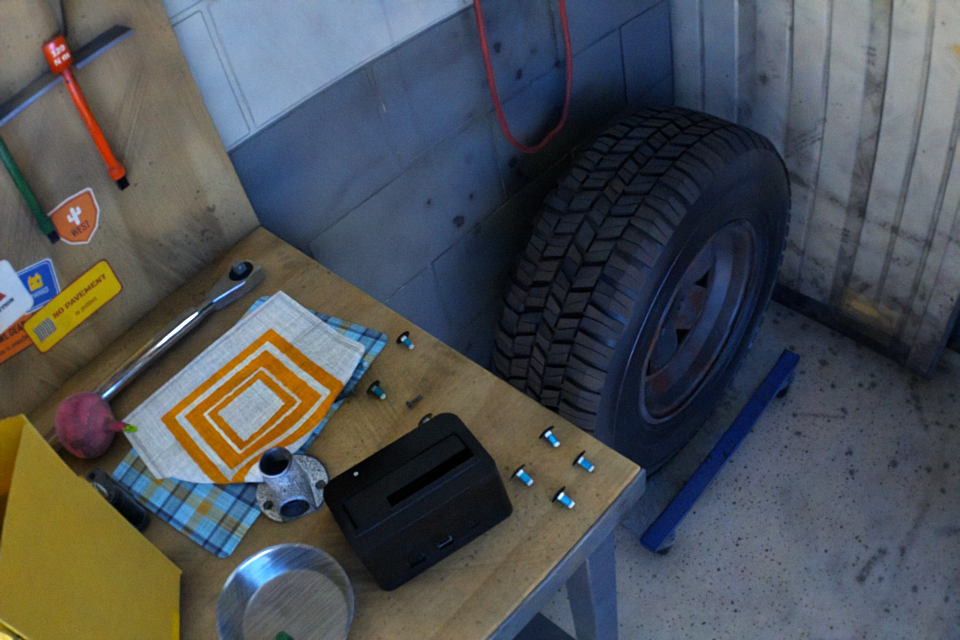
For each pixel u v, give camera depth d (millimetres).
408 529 513
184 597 574
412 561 543
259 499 626
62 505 436
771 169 1181
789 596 1301
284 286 831
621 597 1387
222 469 648
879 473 1430
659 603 1360
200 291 859
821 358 1676
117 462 695
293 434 665
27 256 694
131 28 620
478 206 1298
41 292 725
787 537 1390
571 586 792
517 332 1123
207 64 801
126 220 776
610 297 1004
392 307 1250
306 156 979
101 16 635
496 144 1256
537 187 1400
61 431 657
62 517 431
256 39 834
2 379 723
